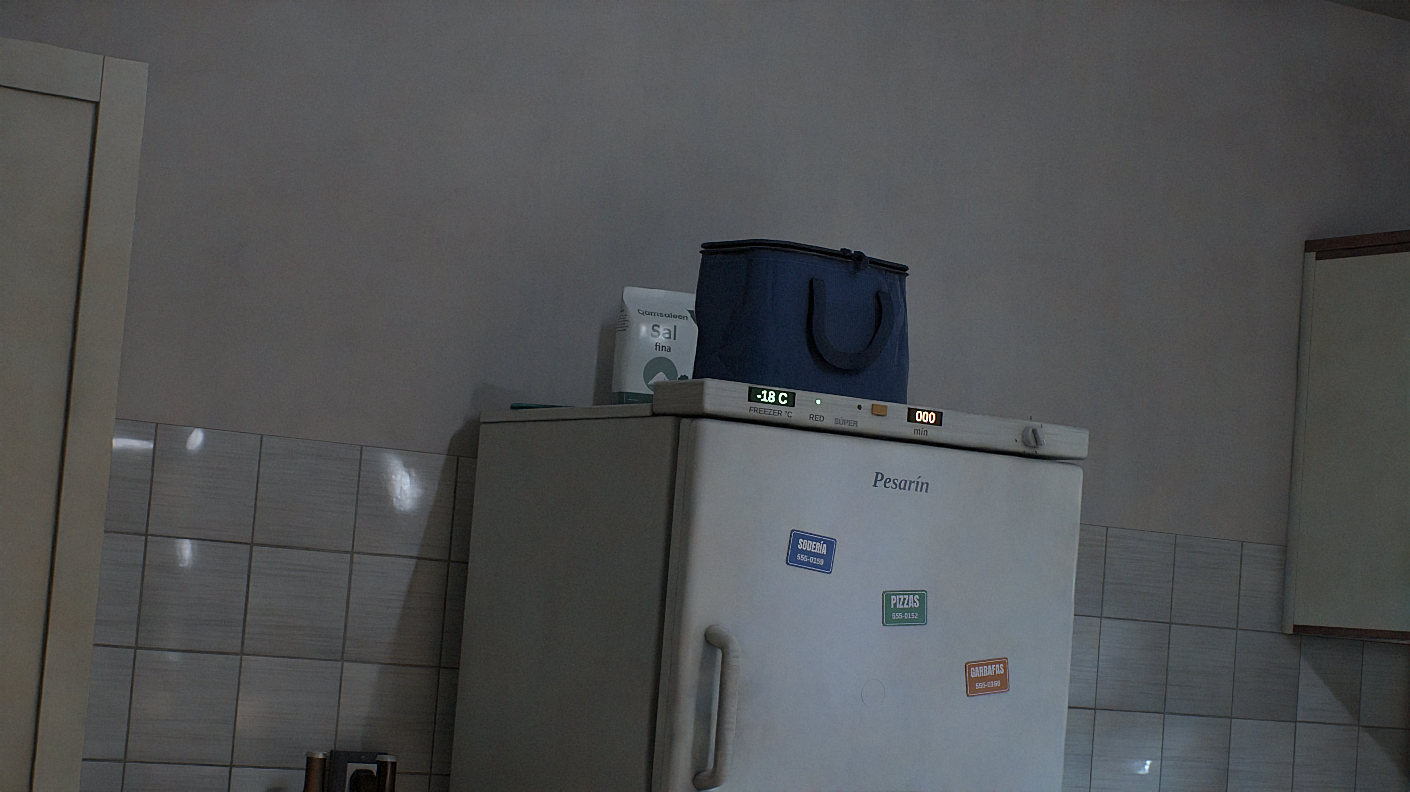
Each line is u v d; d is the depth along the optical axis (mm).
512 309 3973
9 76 3118
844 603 3468
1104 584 4542
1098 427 4547
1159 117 4637
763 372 3710
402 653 3863
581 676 3542
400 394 3875
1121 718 4552
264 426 3765
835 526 3464
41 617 3128
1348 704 4826
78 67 3162
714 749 3314
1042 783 3627
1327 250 4752
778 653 3413
